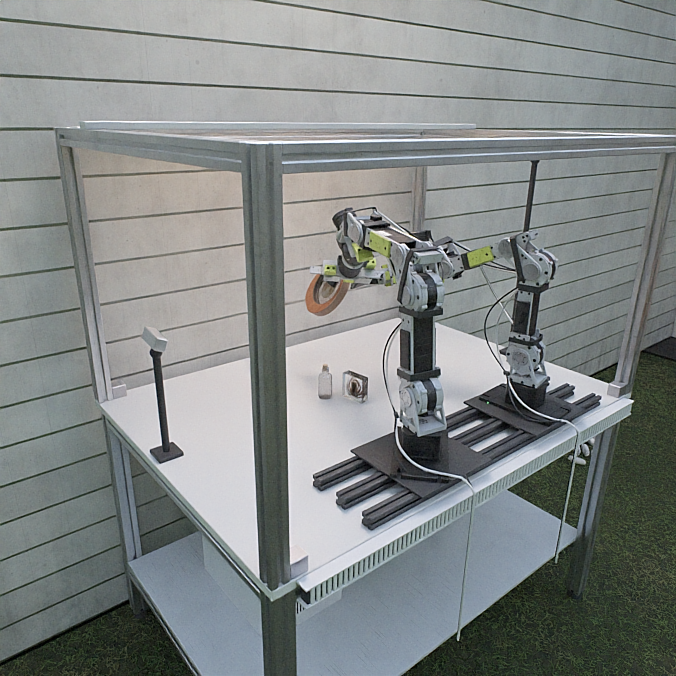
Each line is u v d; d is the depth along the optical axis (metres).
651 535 2.327
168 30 1.531
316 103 1.880
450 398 1.685
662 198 1.525
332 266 1.512
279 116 1.809
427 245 1.229
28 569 1.713
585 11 2.636
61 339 1.584
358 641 1.551
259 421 0.896
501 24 2.316
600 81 2.873
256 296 0.811
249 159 0.758
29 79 1.367
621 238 3.493
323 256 2.080
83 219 1.457
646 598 2.019
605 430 1.789
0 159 1.376
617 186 3.282
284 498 0.943
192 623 1.598
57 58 1.390
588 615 1.946
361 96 1.985
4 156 1.379
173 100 1.590
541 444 1.459
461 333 2.196
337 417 1.568
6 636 1.730
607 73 2.892
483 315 2.813
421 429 1.269
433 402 1.261
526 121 2.594
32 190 1.437
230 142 0.776
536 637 1.860
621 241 3.504
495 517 2.042
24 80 1.361
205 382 1.762
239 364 1.893
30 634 1.777
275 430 0.900
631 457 2.865
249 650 1.520
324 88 1.883
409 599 1.689
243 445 1.428
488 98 2.392
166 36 1.532
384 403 1.649
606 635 1.871
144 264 1.671
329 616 1.627
